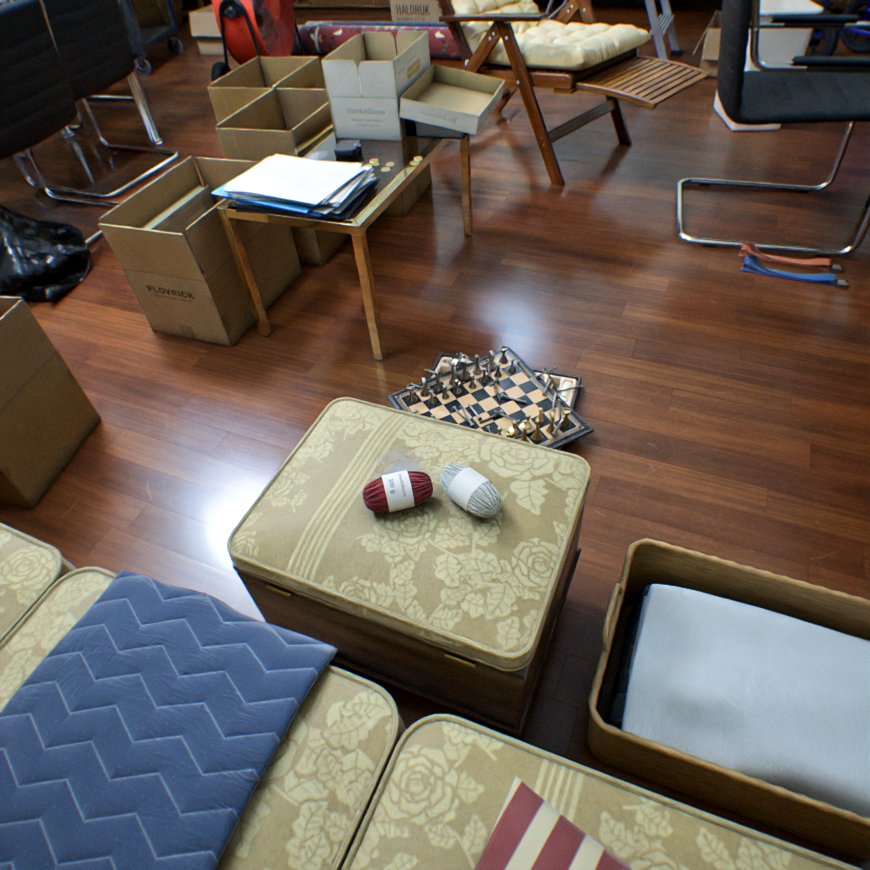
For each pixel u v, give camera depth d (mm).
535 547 879
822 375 1627
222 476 1527
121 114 3600
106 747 677
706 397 1600
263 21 3588
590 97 3201
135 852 600
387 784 660
